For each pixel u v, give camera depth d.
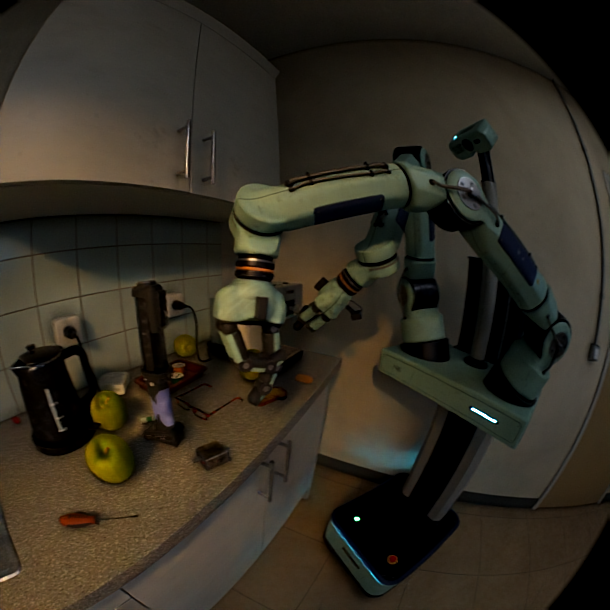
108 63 0.265
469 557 0.575
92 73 0.254
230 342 0.361
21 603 0.090
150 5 0.207
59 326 0.599
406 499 0.889
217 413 0.640
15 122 0.189
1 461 0.350
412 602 0.495
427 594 0.500
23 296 0.524
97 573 0.206
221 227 1.169
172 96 0.437
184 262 1.020
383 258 0.425
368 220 1.023
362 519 0.850
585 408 0.368
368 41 0.581
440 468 0.738
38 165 0.270
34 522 0.249
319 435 1.093
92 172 0.365
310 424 0.917
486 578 0.385
